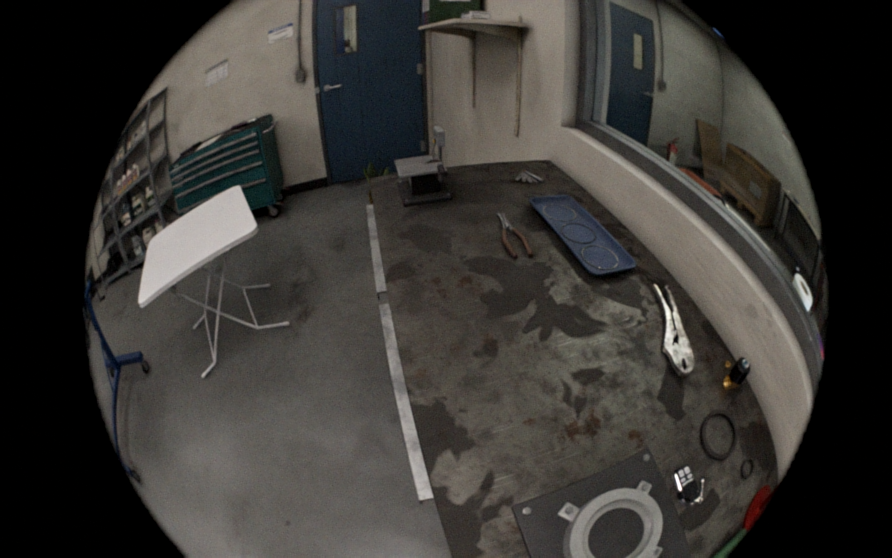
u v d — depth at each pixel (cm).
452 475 42.5
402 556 99.6
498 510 38.6
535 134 125.0
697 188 66.2
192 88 180.3
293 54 211.0
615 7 221.2
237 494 108.4
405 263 74.7
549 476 41.8
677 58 270.8
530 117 124.6
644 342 58.0
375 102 271.2
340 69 238.5
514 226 85.0
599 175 93.4
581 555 29.9
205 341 172.4
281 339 176.0
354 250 233.1
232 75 197.4
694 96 316.1
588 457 43.3
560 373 54.2
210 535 85.2
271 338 176.3
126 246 245.0
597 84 92.0
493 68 143.0
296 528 102.9
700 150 385.1
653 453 42.1
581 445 44.8
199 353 165.3
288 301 197.7
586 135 100.5
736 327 52.6
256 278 214.6
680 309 63.8
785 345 36.6
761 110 222.1
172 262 115.2
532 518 36.4
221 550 80.9
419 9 213.8
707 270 60.1
